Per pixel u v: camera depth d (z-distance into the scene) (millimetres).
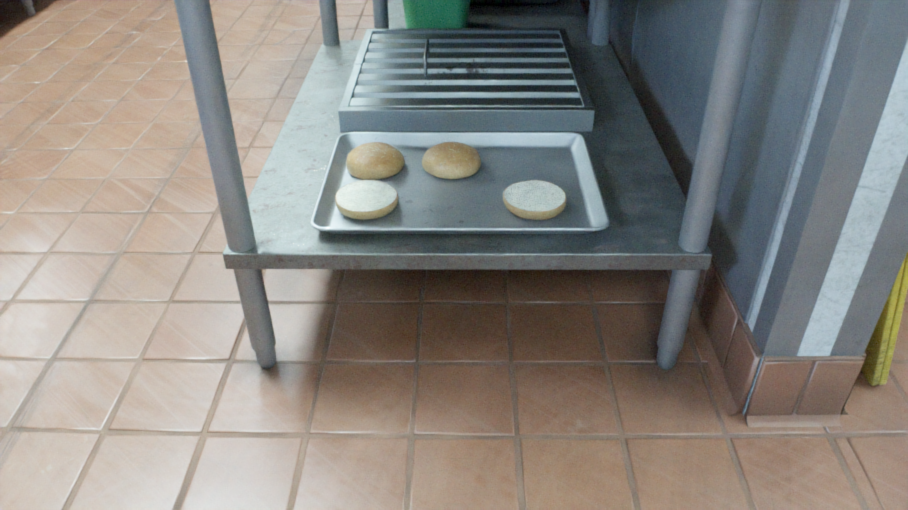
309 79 1629
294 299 1385
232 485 1037
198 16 875
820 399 1095
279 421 1135
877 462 1054
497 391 1185
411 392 1185
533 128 1396
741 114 1131
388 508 1005
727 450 1079
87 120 2064
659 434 1109
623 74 1639
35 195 1717
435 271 1454
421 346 1275
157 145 1925
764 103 1041
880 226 922
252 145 1921
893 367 1218
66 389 1193
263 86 2248
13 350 1271
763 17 1040
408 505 1010
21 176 1796
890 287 980
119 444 1098
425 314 1346
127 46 2581
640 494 1018
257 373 1223
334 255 1074
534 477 1045
